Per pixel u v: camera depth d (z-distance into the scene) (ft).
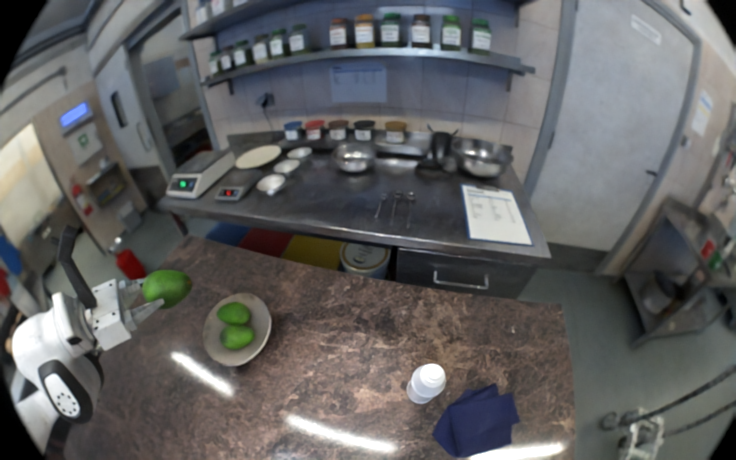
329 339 1.949
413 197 2.764
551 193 3.901
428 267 2.513
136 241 6.499
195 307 2.110
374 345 1.907
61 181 3.331
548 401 1.346
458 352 1.814
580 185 3.569
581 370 3.246
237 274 2.476
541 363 1.616
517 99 3.001
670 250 3.433
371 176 3.162
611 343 3.458
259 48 2.784
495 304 2.130
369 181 3.067
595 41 1.835
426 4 2.368
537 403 1.360
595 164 3.184
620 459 1.215
